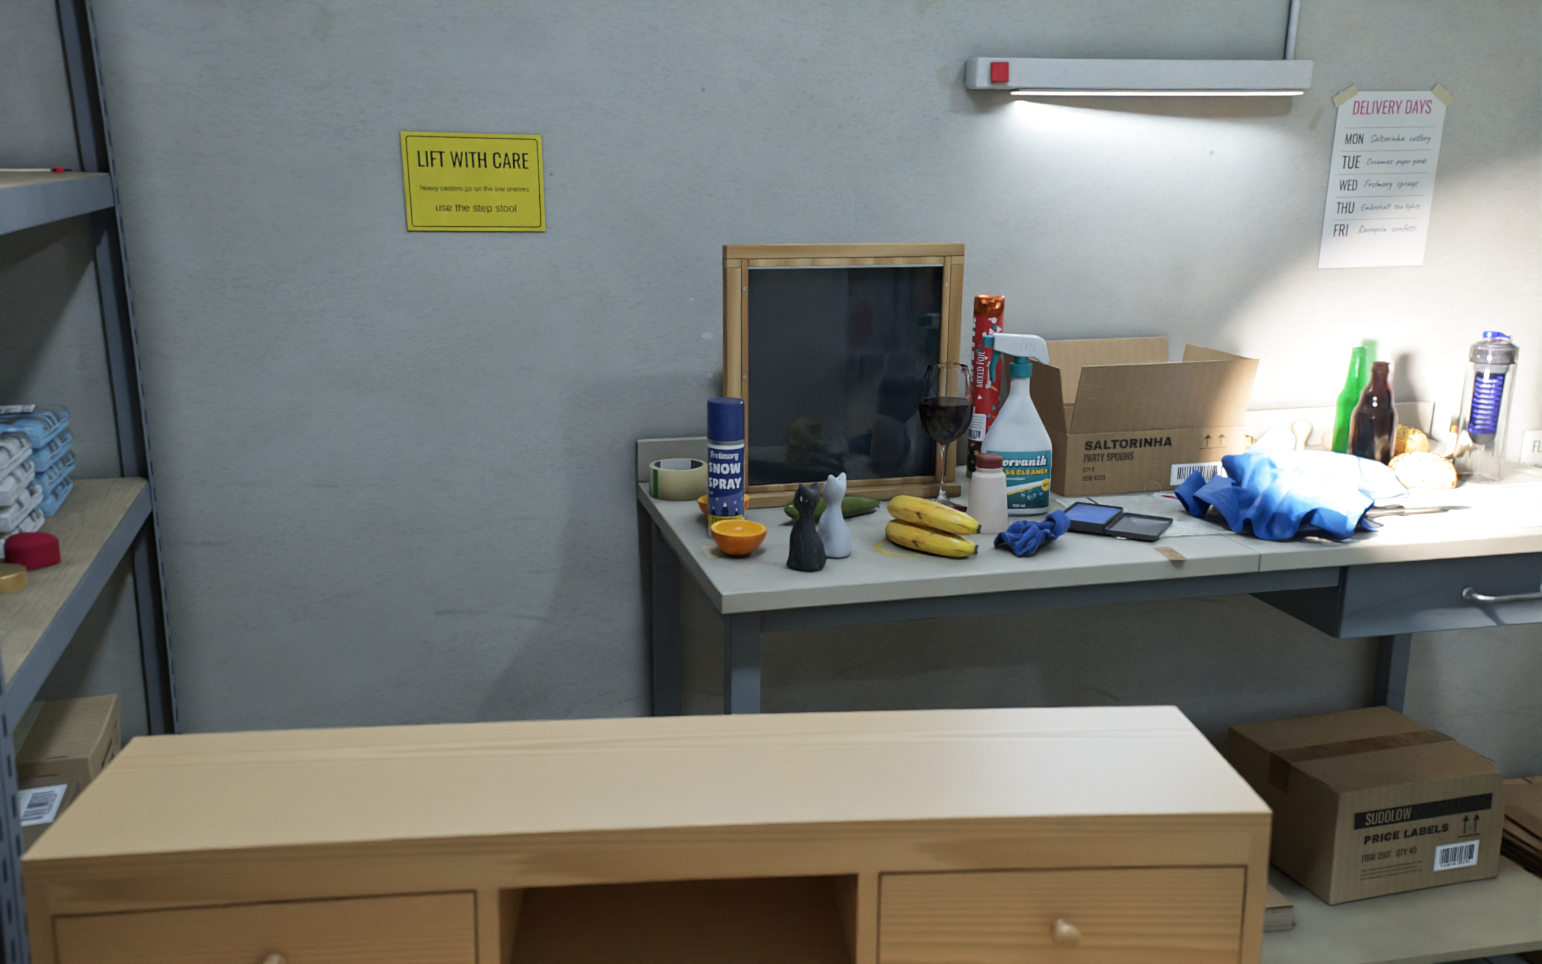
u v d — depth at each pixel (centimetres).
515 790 116.2
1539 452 275.7
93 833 109.9
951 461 219.8
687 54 214.5
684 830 110.4
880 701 250.9
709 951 120.6
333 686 223.5
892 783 117.7
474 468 221.0
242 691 219.9
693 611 236.9
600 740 125.8
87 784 183.9
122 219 198.3
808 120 221.9
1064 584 183.6
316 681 222.6
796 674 245.1
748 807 113.3
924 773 119.7
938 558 186.3
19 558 161.7
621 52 211.9
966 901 114.0
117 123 196.9
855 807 113.4
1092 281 242.1
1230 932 116.6
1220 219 245.8
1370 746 247.6
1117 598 191.6
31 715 194.7
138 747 124.9
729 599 171.3
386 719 227.1
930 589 178.5
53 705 198.1
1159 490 224.3
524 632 229.8
